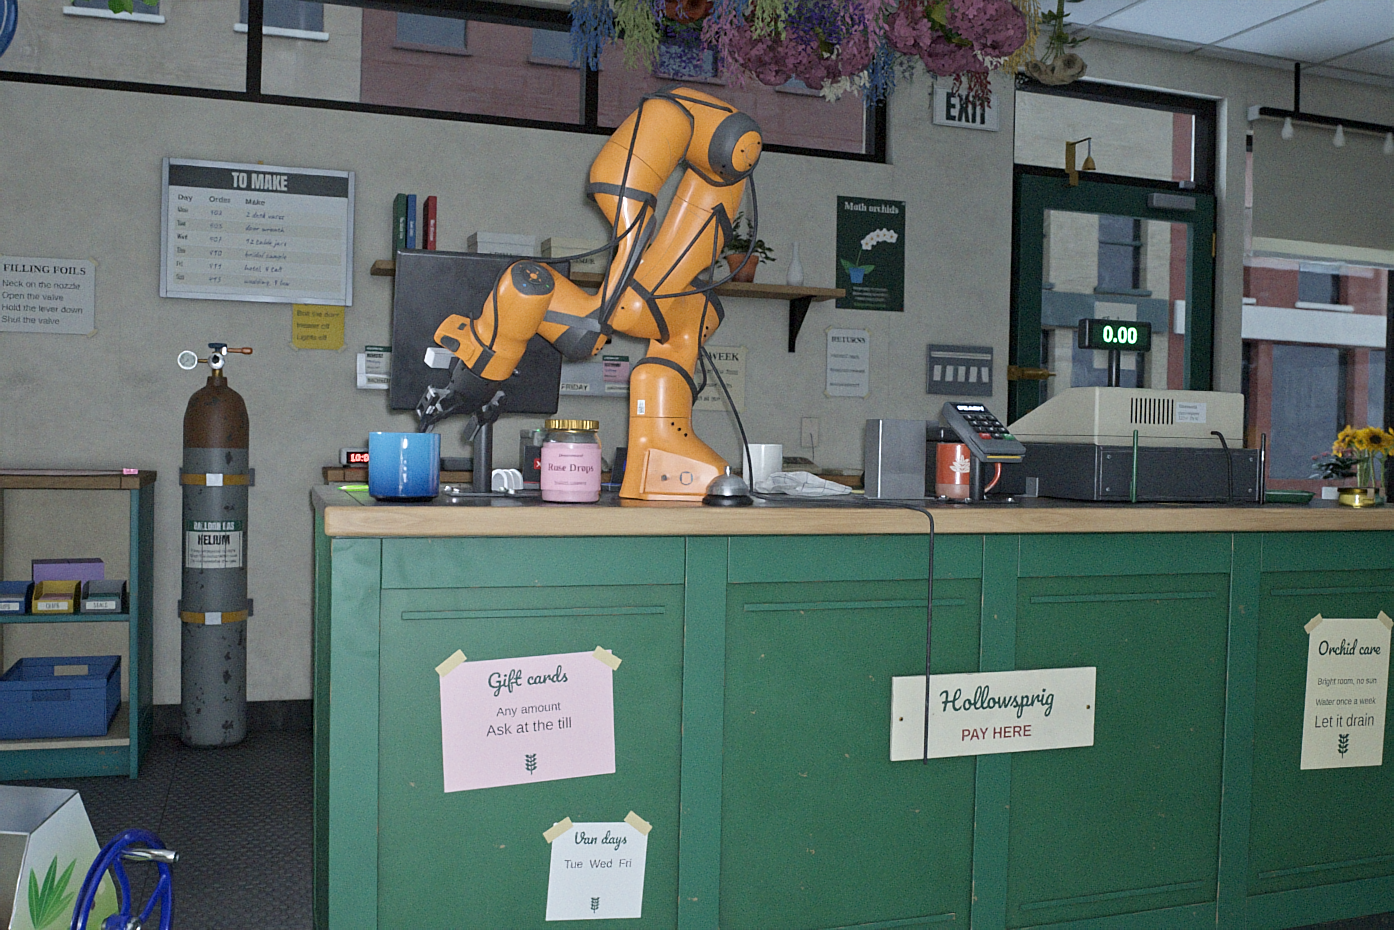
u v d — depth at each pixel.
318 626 2.298
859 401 4.940
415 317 2.148
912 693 2.081
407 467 1.897
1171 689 2.266
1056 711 2.174
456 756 1.847
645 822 1.944
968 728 2.117
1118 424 2.460
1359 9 4.782
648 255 2.153
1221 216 5.516
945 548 2.098
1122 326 2.484
